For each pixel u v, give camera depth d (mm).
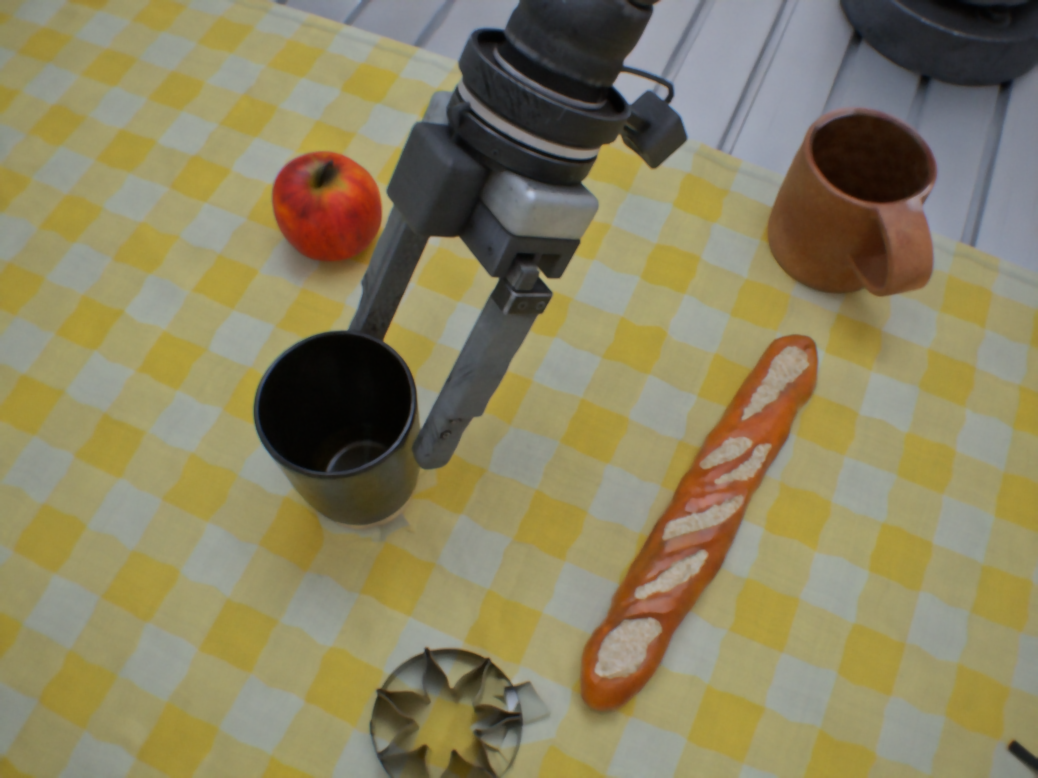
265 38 678
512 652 484
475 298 581
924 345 578
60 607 484
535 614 493
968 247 614
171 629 482
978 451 546
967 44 650
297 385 461
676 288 585
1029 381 569
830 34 703
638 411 548
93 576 492
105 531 504
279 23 686
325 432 508
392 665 478
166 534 505
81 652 474
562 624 491
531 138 346
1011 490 535
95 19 684
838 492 531
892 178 577
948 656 490
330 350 453
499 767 454
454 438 428
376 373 467
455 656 482
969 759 465
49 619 481
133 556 499
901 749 467
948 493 533
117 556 498
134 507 511
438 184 353
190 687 469
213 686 469
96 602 486
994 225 625
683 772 459
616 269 594
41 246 588
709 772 460
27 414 534
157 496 515
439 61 672
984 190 646
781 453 541
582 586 502
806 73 682
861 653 489
